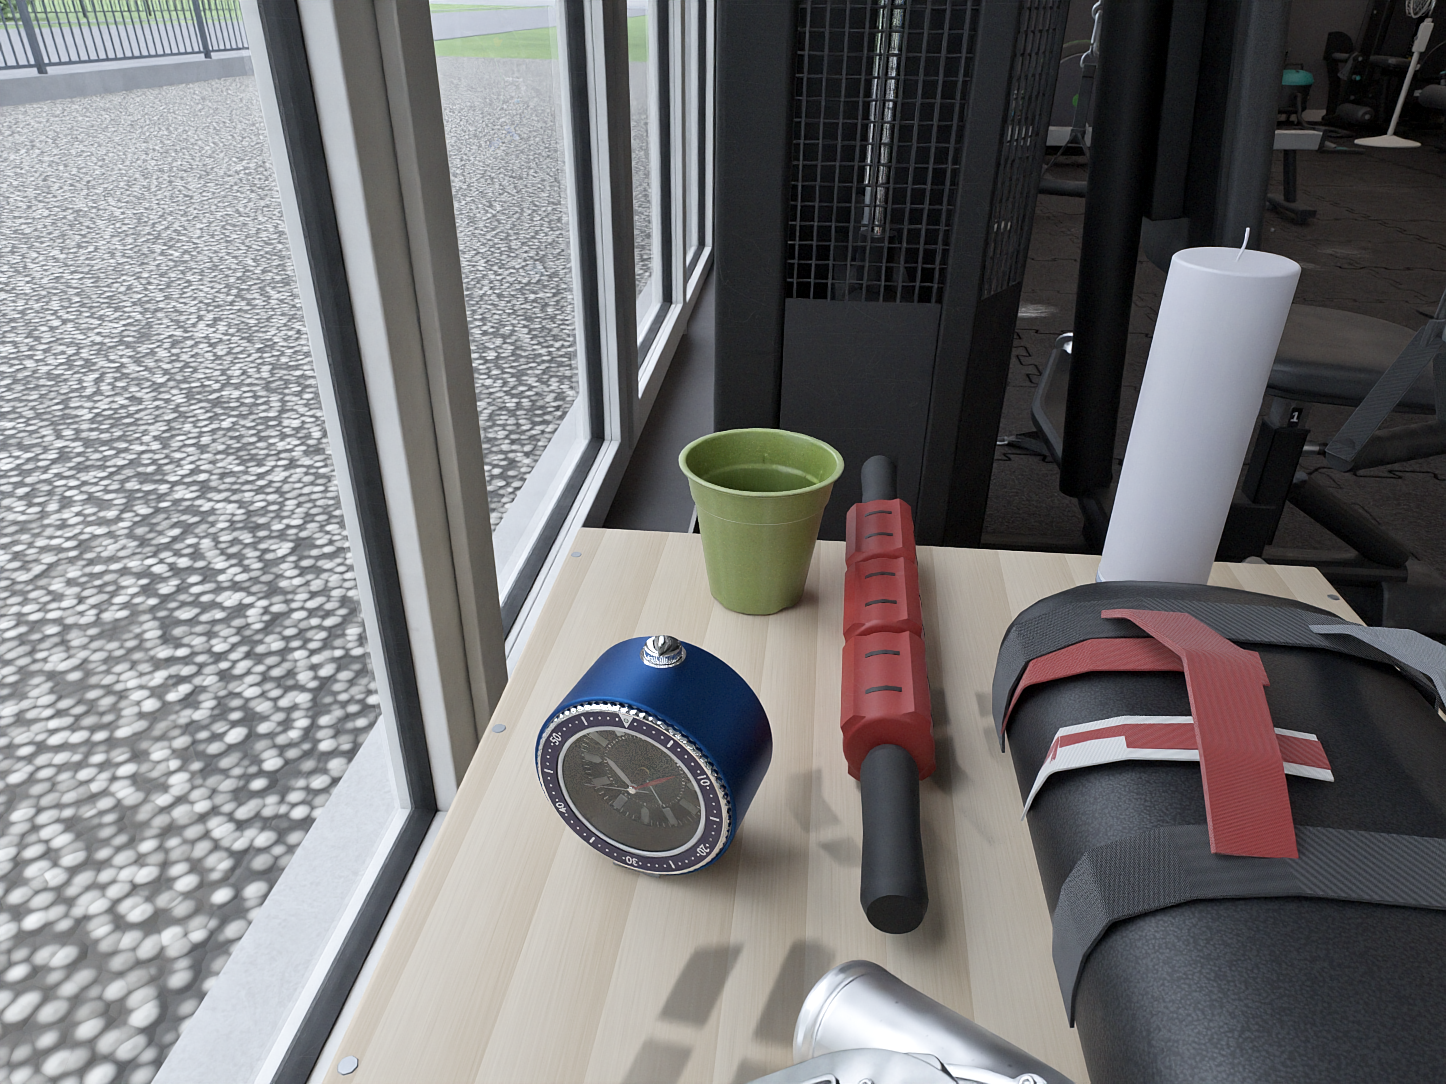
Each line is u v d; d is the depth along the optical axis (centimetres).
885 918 46.1
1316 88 839.1
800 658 68.5
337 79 74.7
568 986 45.8
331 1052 85.6
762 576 70.7
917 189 138.8
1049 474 217.8
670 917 49.2
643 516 186.4
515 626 130.8
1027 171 109.0
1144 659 49.3
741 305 109.6
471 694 111.9
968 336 109.1
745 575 70.8
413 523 92.9
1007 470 219.3
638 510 188.5
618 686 47.3
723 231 105.9
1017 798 56.9
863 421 115.2
